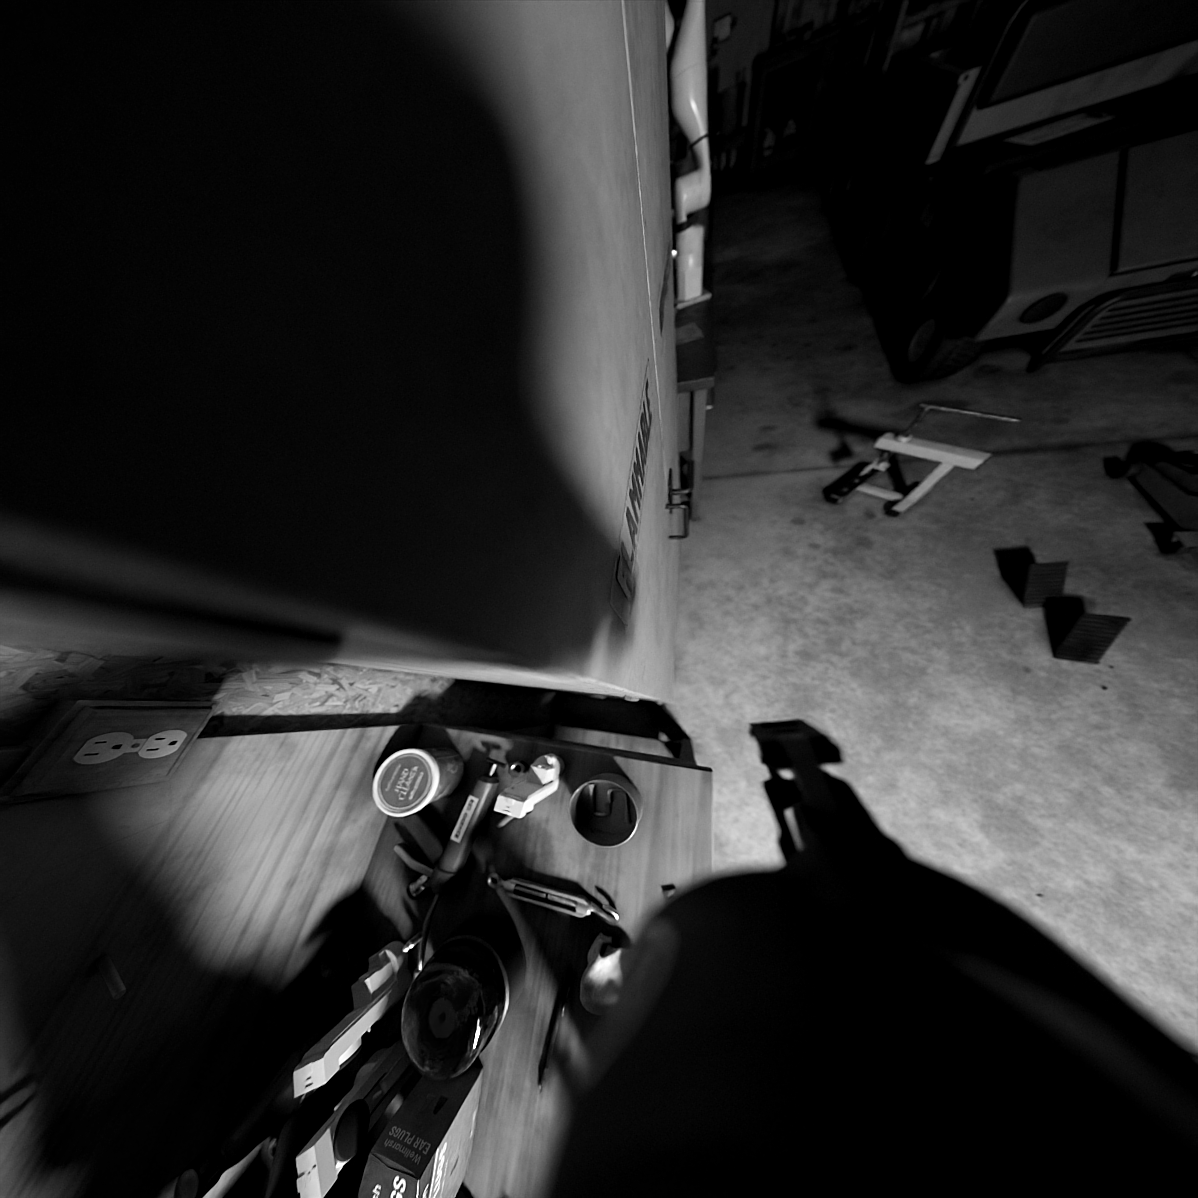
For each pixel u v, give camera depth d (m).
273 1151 0.447
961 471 1.558
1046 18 1.339
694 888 0.061
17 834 0.280
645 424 0.367
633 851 0.509
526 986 0.465
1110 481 1.368
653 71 0.347
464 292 0.078
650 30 0.321
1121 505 1.314
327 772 0.522
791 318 2.526
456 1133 0.381
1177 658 1.056
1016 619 1.217
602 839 0.498
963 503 1.480
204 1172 0.331
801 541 1.591
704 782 0.529
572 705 1.482
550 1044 0.427
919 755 1.100
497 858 0.551
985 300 1.354
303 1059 0.393
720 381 2.366
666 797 0.532
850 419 1.887
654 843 0.507
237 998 0.423
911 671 1.220
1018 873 0.924
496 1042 0.445
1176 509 1.205
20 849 0.282
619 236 0.224
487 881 0.529
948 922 0.064
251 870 0.433
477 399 0.084
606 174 0.189
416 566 0.067
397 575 0.062
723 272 3.195
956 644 1.226
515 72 0.096
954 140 1.665
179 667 0.388
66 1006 0.305
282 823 0.465
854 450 1.774
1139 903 0.850
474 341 0.082
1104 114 1.400
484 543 0.088
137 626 0.051
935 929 0.063
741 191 4.169
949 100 1.616
